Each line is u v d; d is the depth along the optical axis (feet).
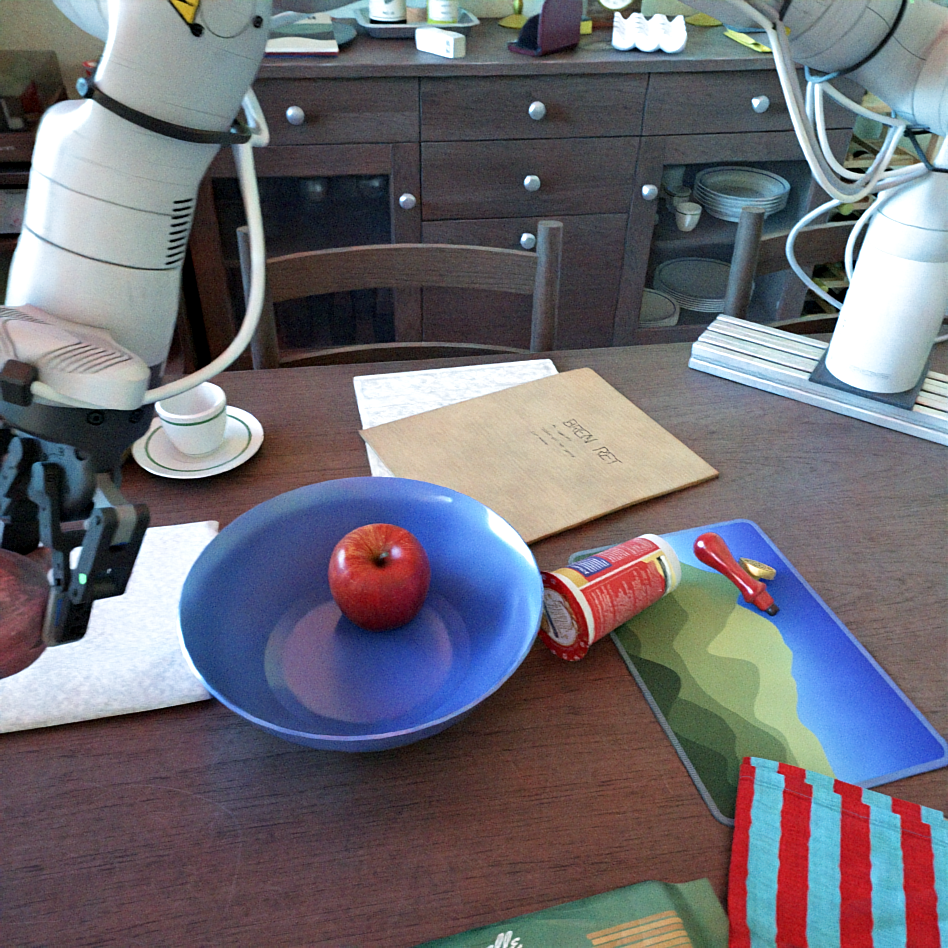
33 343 1.236
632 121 6.269
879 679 2.164
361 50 5.975
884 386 2.975
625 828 1.843
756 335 3.324
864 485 2.781
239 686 1.973
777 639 2.255
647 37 6.193
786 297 7.390
